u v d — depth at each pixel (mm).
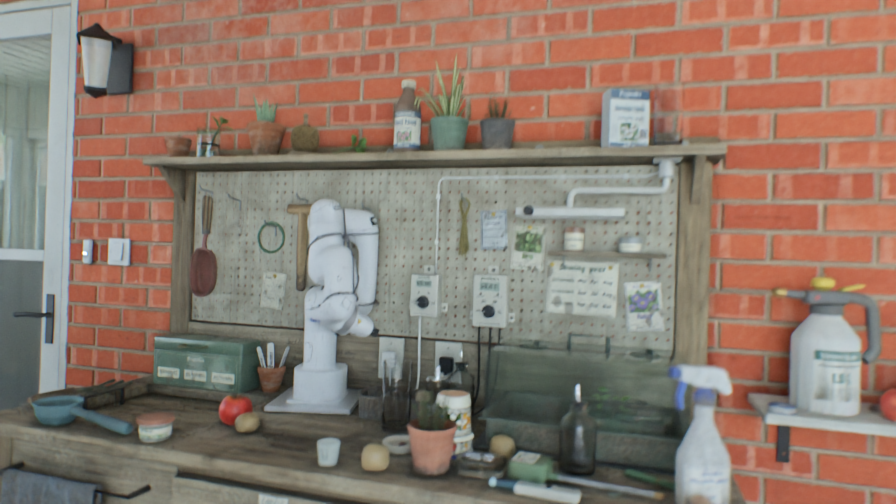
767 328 1366
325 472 1040
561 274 1470
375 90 1671
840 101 1329
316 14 1732
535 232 1491
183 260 1801
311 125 1731
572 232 1408
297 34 1754
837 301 1219
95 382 1965
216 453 1118
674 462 1087
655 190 1348
